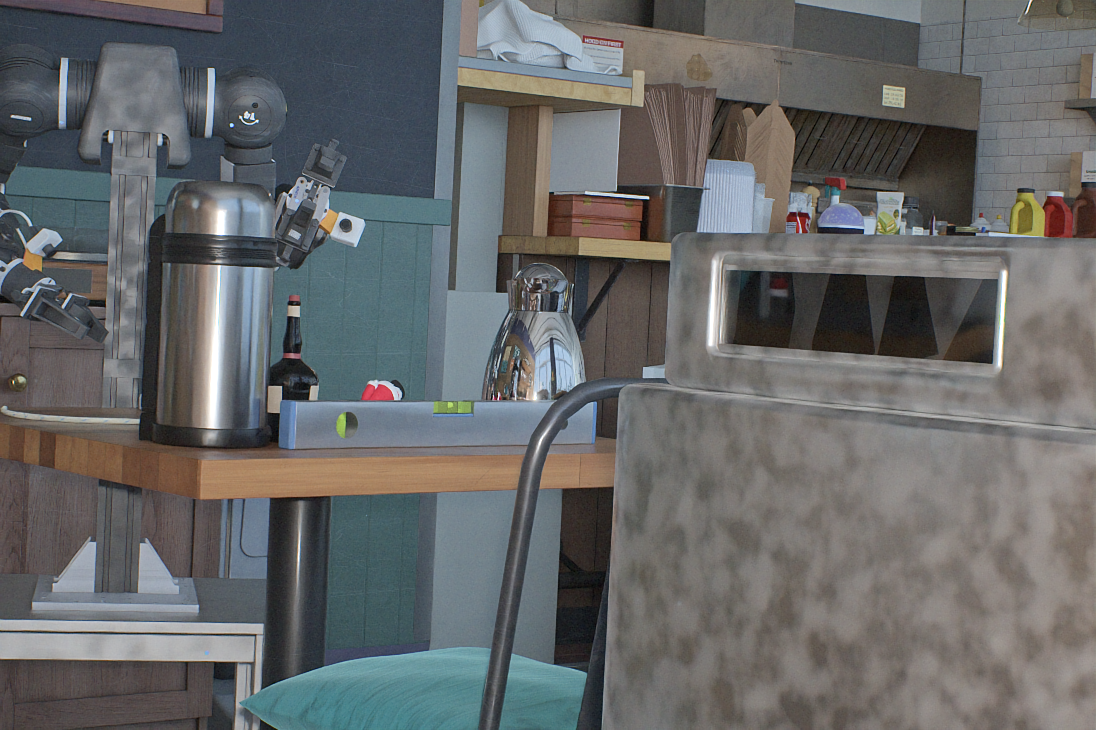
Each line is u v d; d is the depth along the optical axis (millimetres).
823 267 1138
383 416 2309
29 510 3818
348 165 4632
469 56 4931
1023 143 9403
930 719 1030
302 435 2238
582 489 5500
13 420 2453
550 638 5167
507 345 2545
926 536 1033
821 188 9592
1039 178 9324
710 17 8653
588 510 5516
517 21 5008
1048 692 980
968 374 1056
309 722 2064
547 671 2122
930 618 1030
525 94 5028
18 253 2862
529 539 1806
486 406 2409
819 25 9554
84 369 3865
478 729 1851
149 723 4012
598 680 1942
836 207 5722
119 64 2837
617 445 1237
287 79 4529
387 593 4758
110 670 3932
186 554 4011
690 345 1221
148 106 2848
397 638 4783
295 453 2186
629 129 5373
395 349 4732
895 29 9840
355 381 4675
